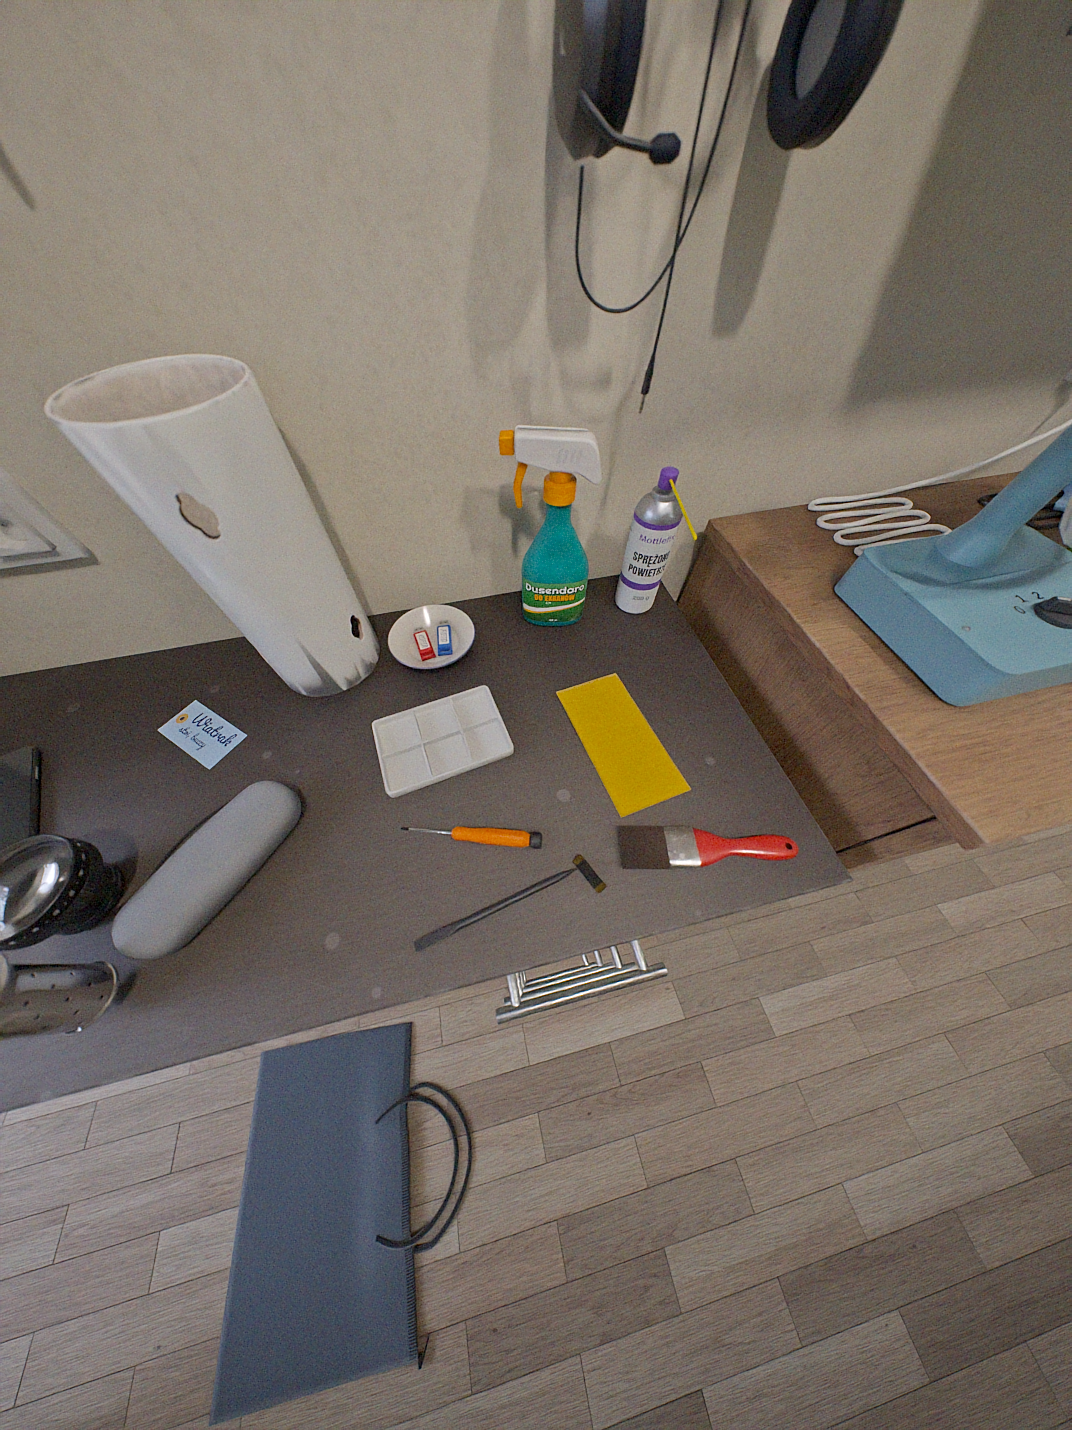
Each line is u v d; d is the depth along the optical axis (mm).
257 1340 637
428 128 248
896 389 451
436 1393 610
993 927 940
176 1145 763
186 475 259
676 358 378
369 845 371
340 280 291
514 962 318
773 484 519
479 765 409
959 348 429
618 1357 625
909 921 950
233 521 290
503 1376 617
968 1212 700
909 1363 617
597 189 283
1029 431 540
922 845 342
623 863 353
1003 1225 691
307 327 307
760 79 260
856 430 482
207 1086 809
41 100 214
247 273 279
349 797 398
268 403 339
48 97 214
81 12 199
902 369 434
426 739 429
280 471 302
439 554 494
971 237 353
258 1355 629
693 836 359
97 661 505
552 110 252
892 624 381
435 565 506
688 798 391
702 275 333
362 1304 653
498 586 556
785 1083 796
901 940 929
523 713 450
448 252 291
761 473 501
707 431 442
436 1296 660
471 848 368
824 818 439
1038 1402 597
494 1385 613
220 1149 759
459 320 323
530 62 237
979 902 970
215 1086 808
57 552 388
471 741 426
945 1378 609
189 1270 679
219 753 427
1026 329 428
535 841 357
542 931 330
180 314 287
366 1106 781
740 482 505
